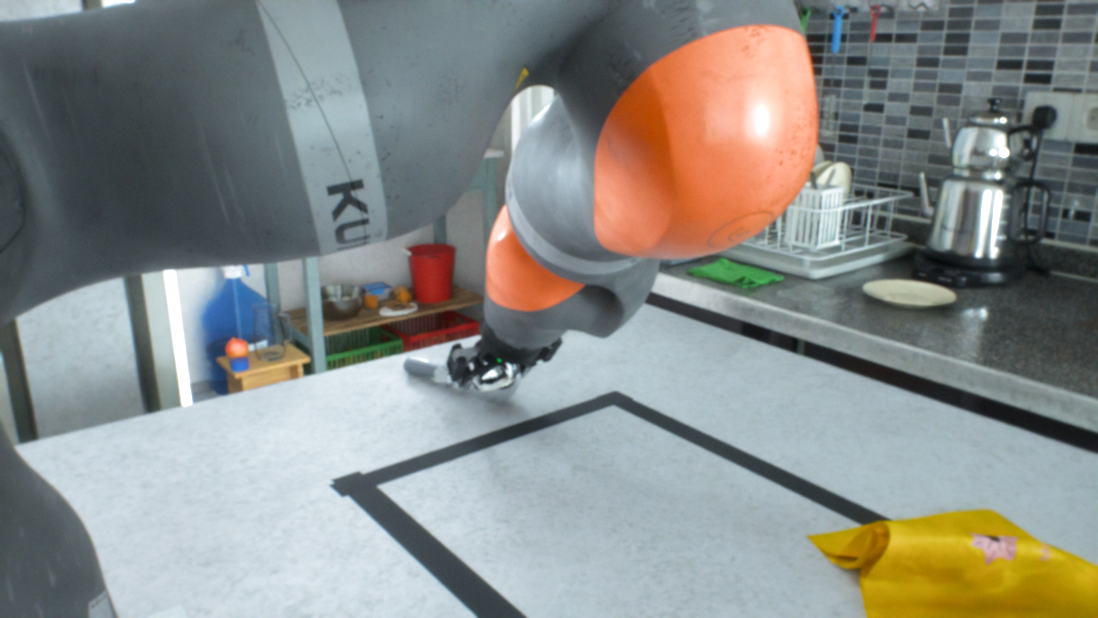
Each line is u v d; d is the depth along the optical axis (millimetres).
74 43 379
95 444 982
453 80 390
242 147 357
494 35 403
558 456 958
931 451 974
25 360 1268
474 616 691
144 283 1346
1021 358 1215
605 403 1098
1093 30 1558
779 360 1251
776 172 428
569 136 574
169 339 1391
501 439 998
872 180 1961
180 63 357
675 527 819
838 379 1181
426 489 886
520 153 628
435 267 3614
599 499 868
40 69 384
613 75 425
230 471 921
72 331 1299
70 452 962
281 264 3568
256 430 1019
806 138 432
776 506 857
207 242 394
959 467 937
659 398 1115
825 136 2037
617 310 804
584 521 828
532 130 621
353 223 398
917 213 1890
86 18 386
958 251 1588
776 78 415
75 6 1200
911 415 1068
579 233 566
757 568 755
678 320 1429
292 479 905
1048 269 1676
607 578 740
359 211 392
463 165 411
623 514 841
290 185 369
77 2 1201
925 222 1872
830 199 1634
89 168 394
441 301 3687
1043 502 866
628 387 1150
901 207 1917
